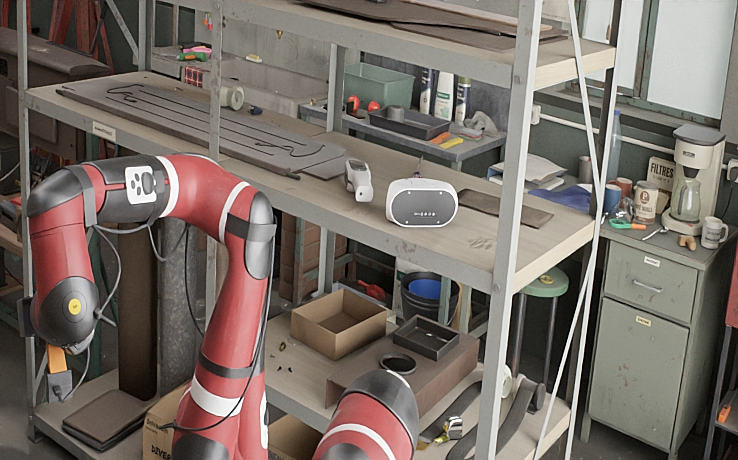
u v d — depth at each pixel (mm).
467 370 2758
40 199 1329
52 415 3412
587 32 4221
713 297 3674
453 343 2722
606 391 3723
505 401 2649
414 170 2750
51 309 1323
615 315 3649
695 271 3420
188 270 3340
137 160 1548
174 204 1636
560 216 2504
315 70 5044
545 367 4041
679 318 3486
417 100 4695
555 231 2389
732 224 3827
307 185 2519
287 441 3042
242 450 1968
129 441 3320
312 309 2937
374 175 2664
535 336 4500
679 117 4012
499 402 2157
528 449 2433
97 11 5902
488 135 4312
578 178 4213
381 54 2177
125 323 3486
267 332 2885
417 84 4680
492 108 4436
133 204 1514
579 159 4128
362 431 980
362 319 3009
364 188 2346
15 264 4851
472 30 2341
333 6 2385
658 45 4036
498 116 4423
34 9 6651
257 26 5258
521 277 2136
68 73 3441
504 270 2059
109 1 3399
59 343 1358
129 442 3314
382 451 973
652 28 4025
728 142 3785
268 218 1676
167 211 1630
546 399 2683
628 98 4143
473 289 4680
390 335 2762
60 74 3519
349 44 2231
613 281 3632
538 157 4161
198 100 3253
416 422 1076
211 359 1701
